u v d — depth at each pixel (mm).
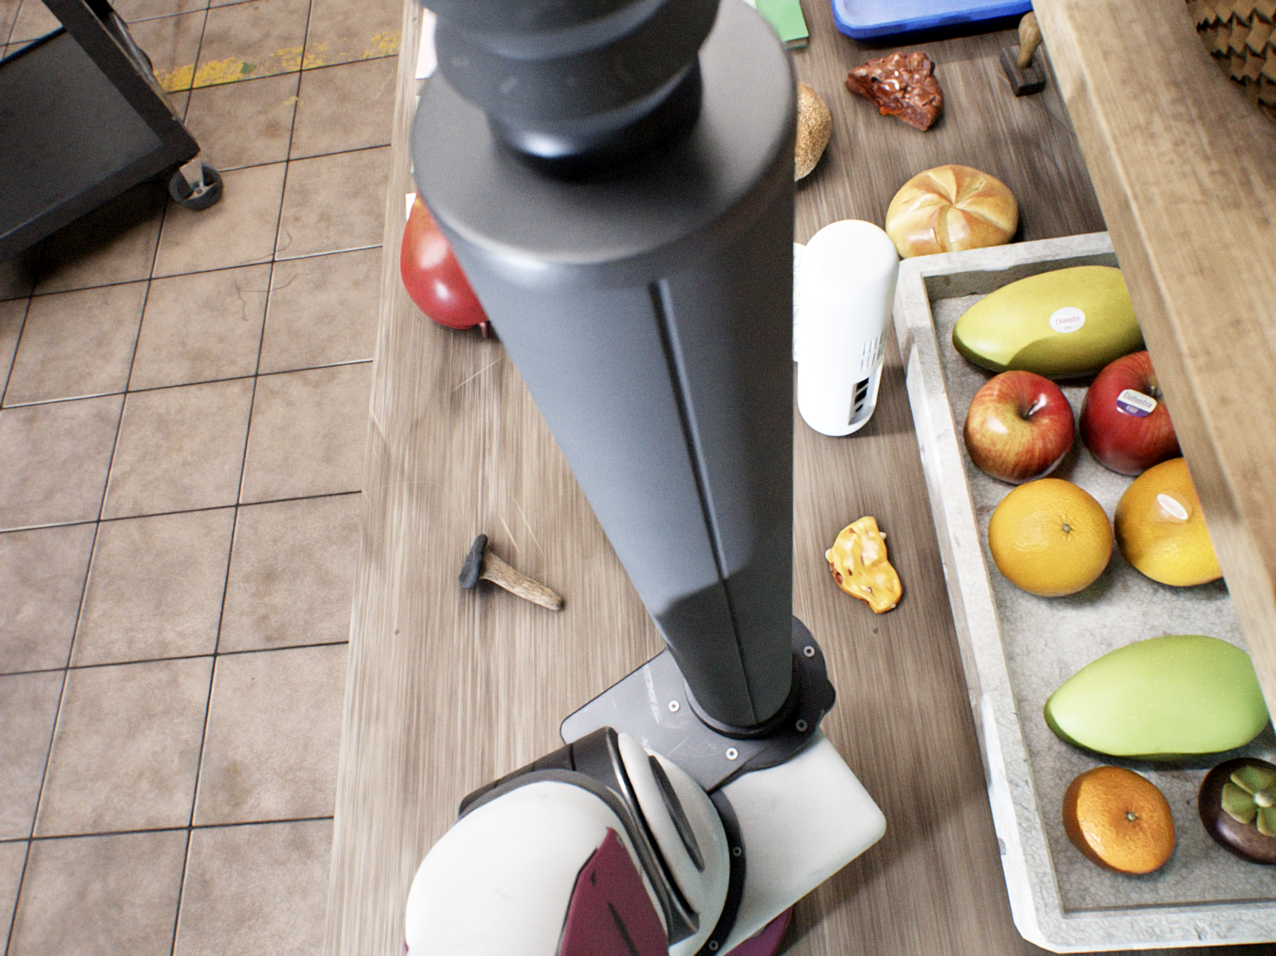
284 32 2325
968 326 675
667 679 469
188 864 1496
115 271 2069
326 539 1707
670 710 461
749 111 112
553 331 122
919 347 682
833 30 902
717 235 108
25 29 2492
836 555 672
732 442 159
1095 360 654
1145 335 280
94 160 1940
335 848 648
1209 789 543
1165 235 274
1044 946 516
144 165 1933
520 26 87
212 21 2386
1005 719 566
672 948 390
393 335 827
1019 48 839
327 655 1611
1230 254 268
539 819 240
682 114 108
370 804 657
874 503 694
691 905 321
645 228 107
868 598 655
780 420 171
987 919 571
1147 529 574
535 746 657
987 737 581
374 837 647
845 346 592
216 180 2045
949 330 726
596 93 96
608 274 108
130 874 1503
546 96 96
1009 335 657
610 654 676
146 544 1760
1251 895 541
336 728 1554
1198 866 552
